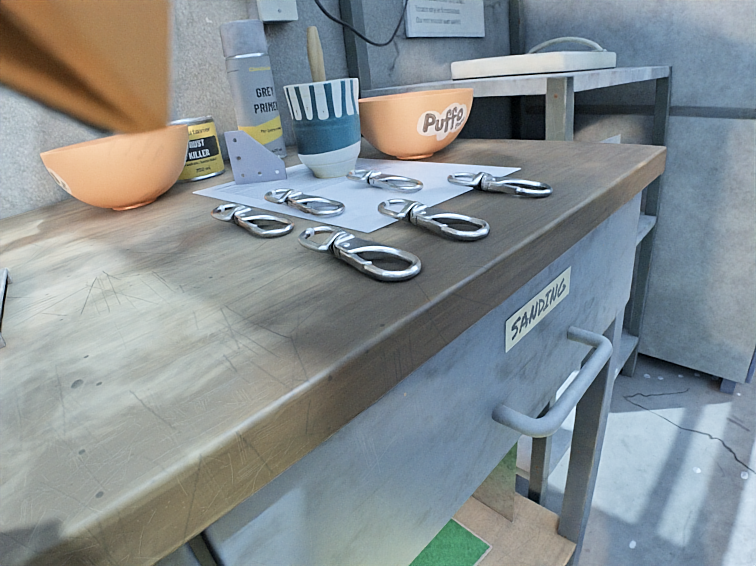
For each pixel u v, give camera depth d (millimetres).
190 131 542
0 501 108
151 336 193
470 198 348
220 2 666
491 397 282
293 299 213
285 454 150
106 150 383
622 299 485
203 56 668
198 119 546
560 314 344
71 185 400
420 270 229
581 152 478
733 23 930
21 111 508
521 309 286
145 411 144
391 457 213
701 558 821
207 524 131
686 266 1221
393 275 216
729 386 1246
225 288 234
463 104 491
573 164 425
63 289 258
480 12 1134
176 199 469
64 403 151
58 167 387
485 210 314
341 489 190
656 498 981
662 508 954
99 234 371
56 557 97
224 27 581
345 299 207
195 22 646
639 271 1262
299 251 275
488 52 1217
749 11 895
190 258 285
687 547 852
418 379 216
